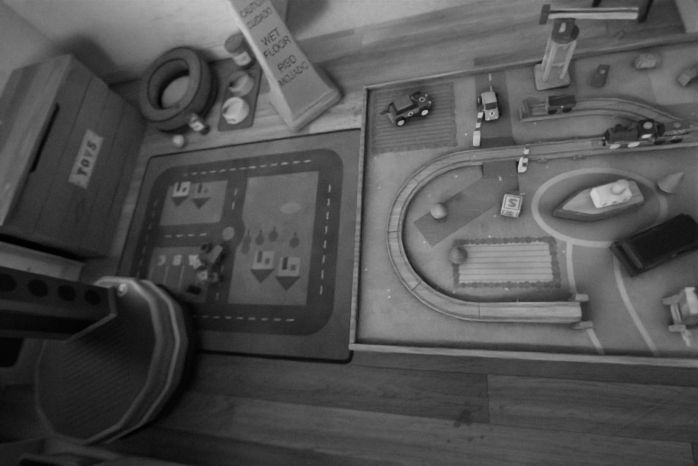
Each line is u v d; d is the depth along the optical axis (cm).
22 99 169.2
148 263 175.5
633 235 71.9
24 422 166.2
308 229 154.8
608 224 78.5
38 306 113.2
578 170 84.3
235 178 177.0
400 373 124.8
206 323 154.3
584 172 83.7
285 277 150.4
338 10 196.7
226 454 133.2
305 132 174.1
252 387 139.0
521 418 109.8
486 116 94.2
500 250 83.6
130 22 192.5
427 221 91.4
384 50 176.9
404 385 123.1
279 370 138.1
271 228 160.7
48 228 159.2
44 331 127.0
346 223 150.4
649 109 83.2
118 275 178.8
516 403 111.5
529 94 94.7
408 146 100.4
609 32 144.2
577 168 84.5
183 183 186.6
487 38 161.1
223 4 179.2
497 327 78.3
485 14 166.0
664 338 68.7
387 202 96.5
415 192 94.0
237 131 188.2
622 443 100.5
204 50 206.5
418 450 115.2
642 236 70.4
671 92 83.8
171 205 183.9
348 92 174.6
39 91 166.8
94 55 216.7
